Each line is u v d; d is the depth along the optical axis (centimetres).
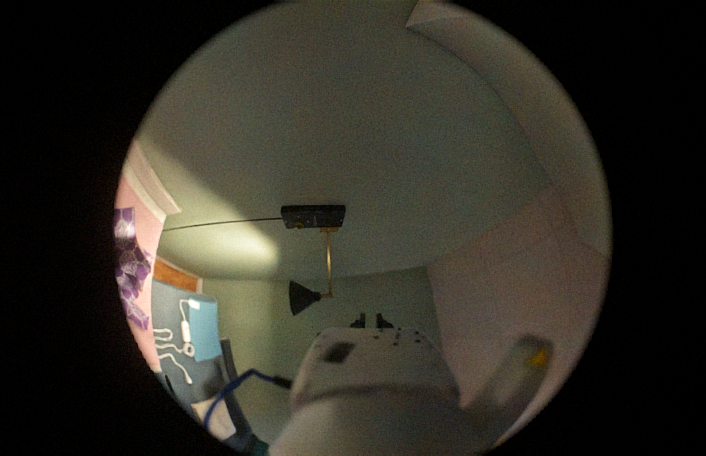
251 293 103.5
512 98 7.5
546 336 25.4
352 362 6.4
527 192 43.1
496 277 78.3
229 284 98.9
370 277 141.1
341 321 115.5
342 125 19.3
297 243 55.2
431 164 29.4
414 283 149.5
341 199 36.7
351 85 13.4
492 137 20.7
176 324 20.6
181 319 25.5
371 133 21.5
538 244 47.2
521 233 59.9
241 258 59.6
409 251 92.3
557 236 33.0
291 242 53.6
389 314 128.2
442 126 20.2
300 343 97.1
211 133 11.7
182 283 60.2
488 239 87.0
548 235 39.7
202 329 38.8
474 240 99.7
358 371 5.5
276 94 11.8
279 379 5.3
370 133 21.5
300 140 20.1
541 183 35.4
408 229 60.5
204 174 17.4
